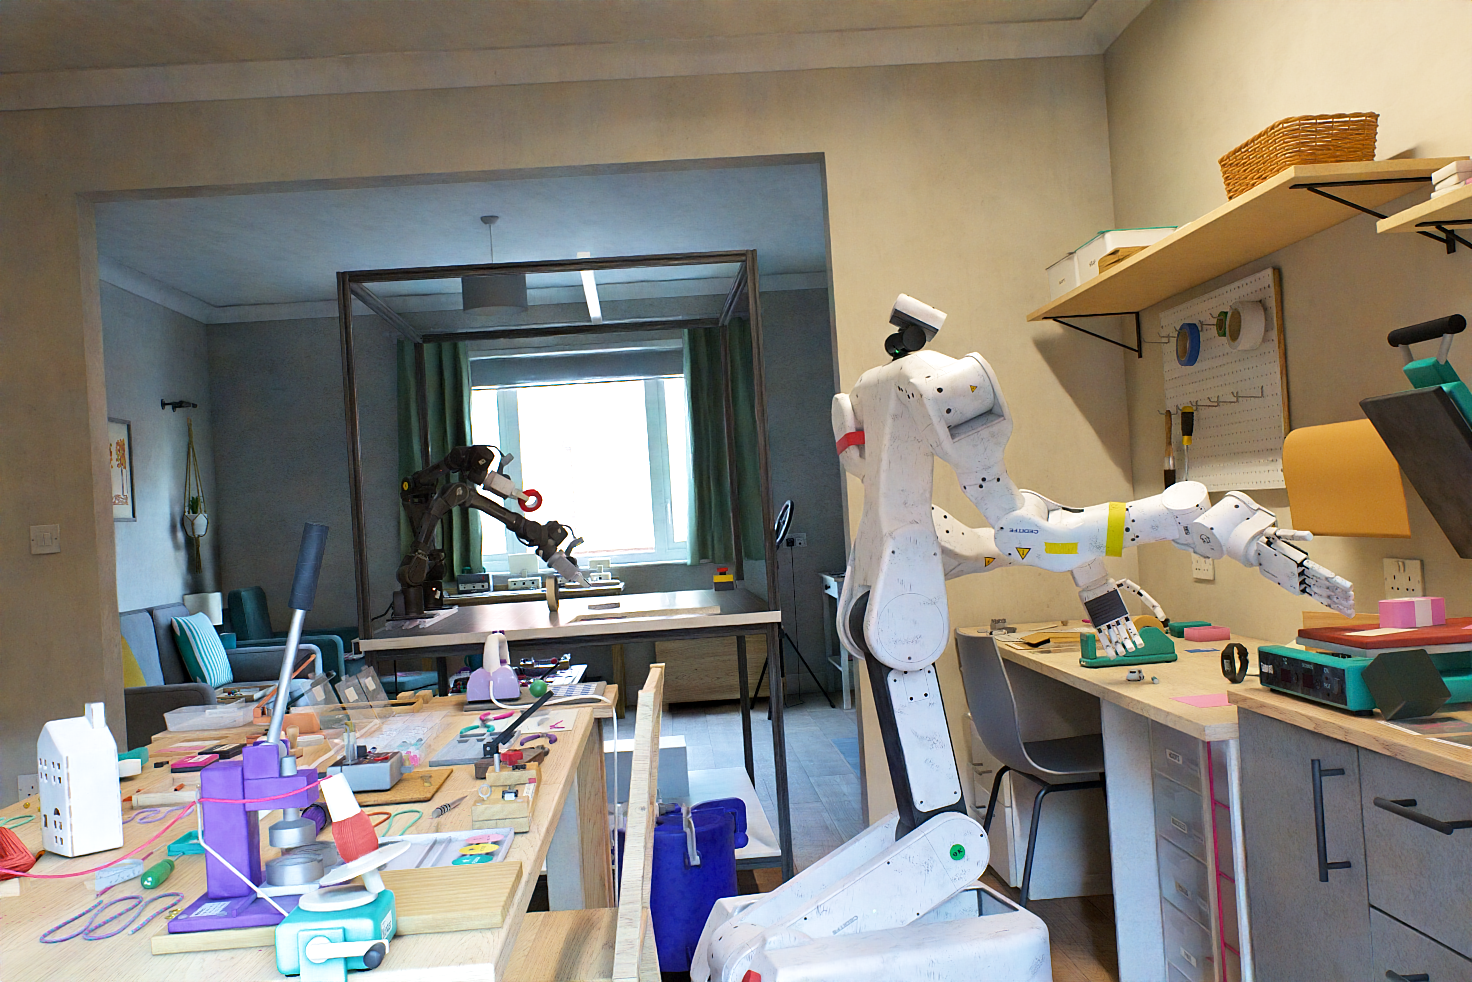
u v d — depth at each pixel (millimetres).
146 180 4477
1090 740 3927
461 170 4521
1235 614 3830
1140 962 3139
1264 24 3421
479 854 1758
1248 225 3053
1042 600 4582
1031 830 3525
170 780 2389
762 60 4549
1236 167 3000
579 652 9042
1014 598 4579
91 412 4482
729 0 4171
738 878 4586
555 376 9082
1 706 4434
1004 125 4600
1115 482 4598
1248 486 3625
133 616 6673
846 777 6173
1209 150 3802
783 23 4399
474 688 3188
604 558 8945
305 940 1304
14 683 4437
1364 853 1974
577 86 4541
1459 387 2126
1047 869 4122
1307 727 2102
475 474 4589
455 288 8802
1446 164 2597
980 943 2517
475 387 9059
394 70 4479
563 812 3007
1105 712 3143
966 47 4575
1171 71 4035
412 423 8841
